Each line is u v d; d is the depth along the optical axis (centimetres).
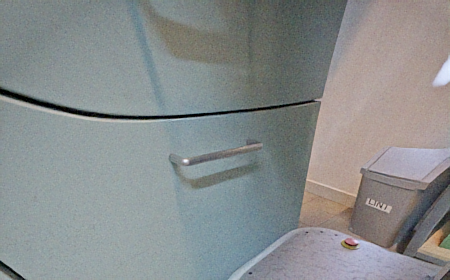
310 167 141.4
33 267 31.5
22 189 27.9
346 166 126.2
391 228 97.5
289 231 71.1
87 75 27.5
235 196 48.8
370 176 95.0
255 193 52.5
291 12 40.2
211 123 37.5
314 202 137.9
